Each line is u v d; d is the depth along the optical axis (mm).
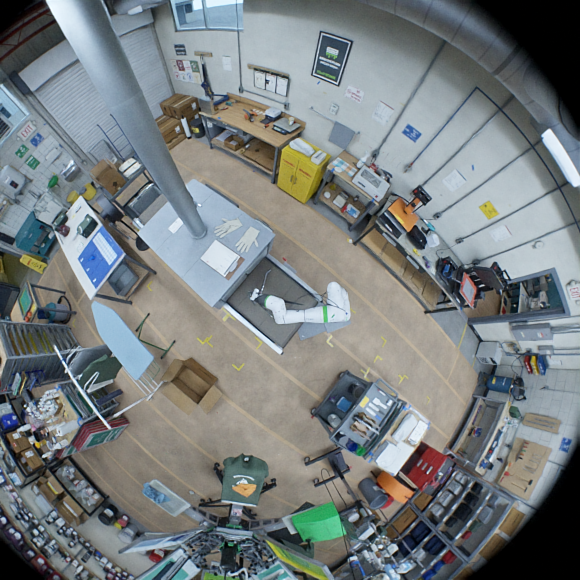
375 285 2794
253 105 2544
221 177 3221
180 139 3431
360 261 2878
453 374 2415
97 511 1599
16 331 1487
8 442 1183
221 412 2399
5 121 770
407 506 1711
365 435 1496
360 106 1590
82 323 2640
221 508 1974
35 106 1182
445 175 1467
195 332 2646
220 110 2525
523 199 782
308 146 2241
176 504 1316
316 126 2268
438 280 1993
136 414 2346
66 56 913
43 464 1391
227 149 3147
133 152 3481
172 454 2215
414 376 2456
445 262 1970
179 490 2046
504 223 1135
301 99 1998
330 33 973
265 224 1994
